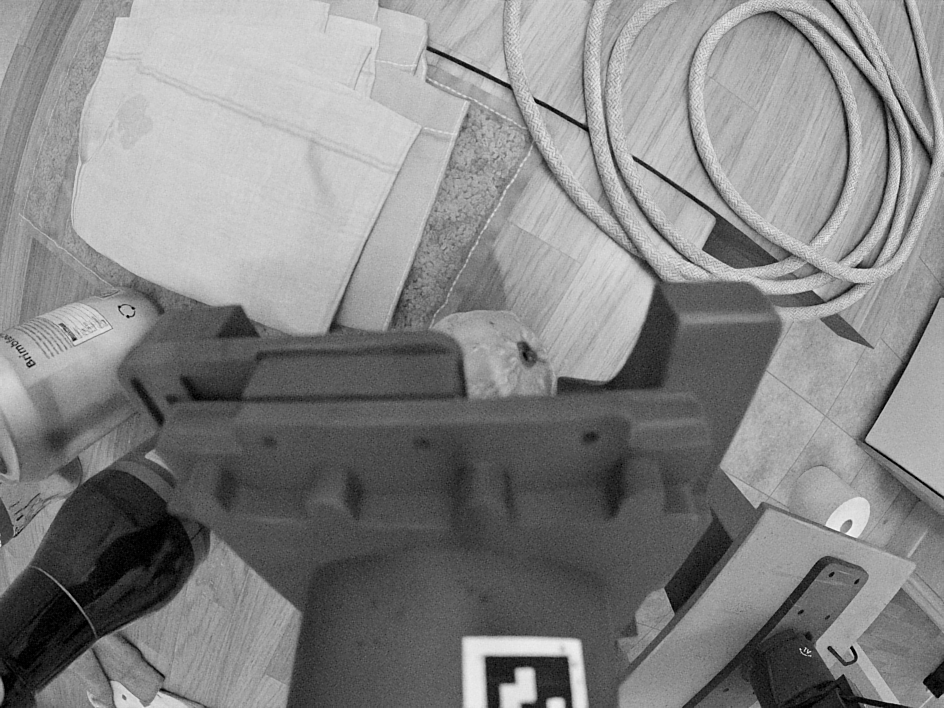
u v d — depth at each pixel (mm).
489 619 54
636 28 171
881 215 182
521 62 179
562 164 186
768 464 1190
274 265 192
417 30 179
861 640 1387
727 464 1196
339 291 198
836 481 1083
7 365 120
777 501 1220
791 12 158
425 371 60
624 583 72
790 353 1107
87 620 94
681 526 58
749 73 176
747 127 184
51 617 83
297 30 170
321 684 51
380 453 56
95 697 339
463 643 52
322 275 195
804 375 1119
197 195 186
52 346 141
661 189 195
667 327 68
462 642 52
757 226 188
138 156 182
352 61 173
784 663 252
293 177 183
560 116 192
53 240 213
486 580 59
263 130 178
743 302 65
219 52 169
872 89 169
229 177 184
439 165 192
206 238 191
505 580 59
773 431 1165
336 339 64
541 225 203
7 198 212
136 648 305
